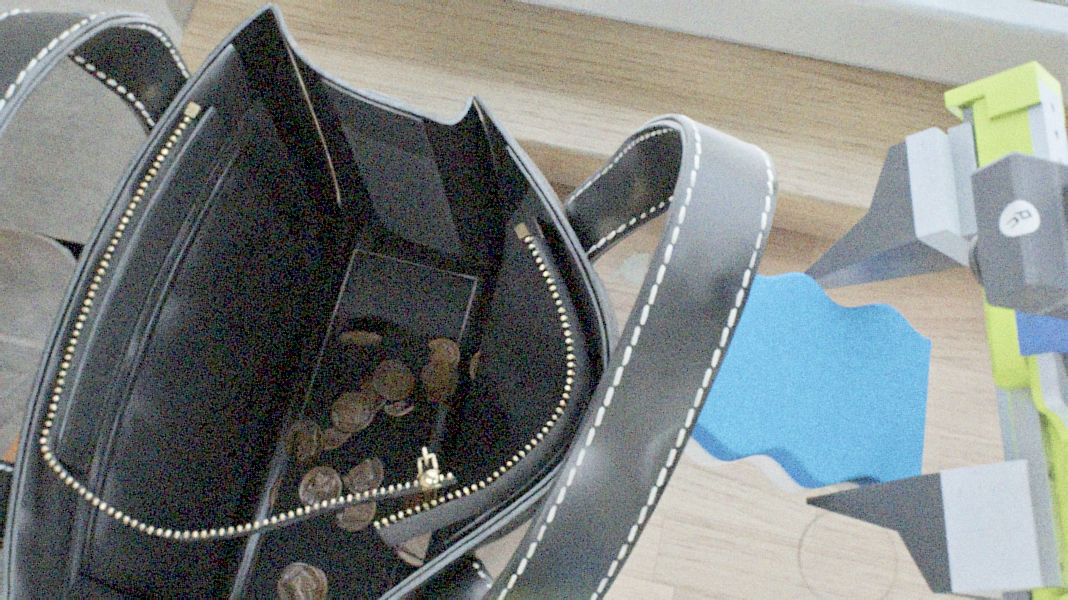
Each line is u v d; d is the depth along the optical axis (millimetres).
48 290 832
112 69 429
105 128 745
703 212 334
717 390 409
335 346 692
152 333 499
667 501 669
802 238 719
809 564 658
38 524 430
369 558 654
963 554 369
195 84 468
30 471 423
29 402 427
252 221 566
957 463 675
